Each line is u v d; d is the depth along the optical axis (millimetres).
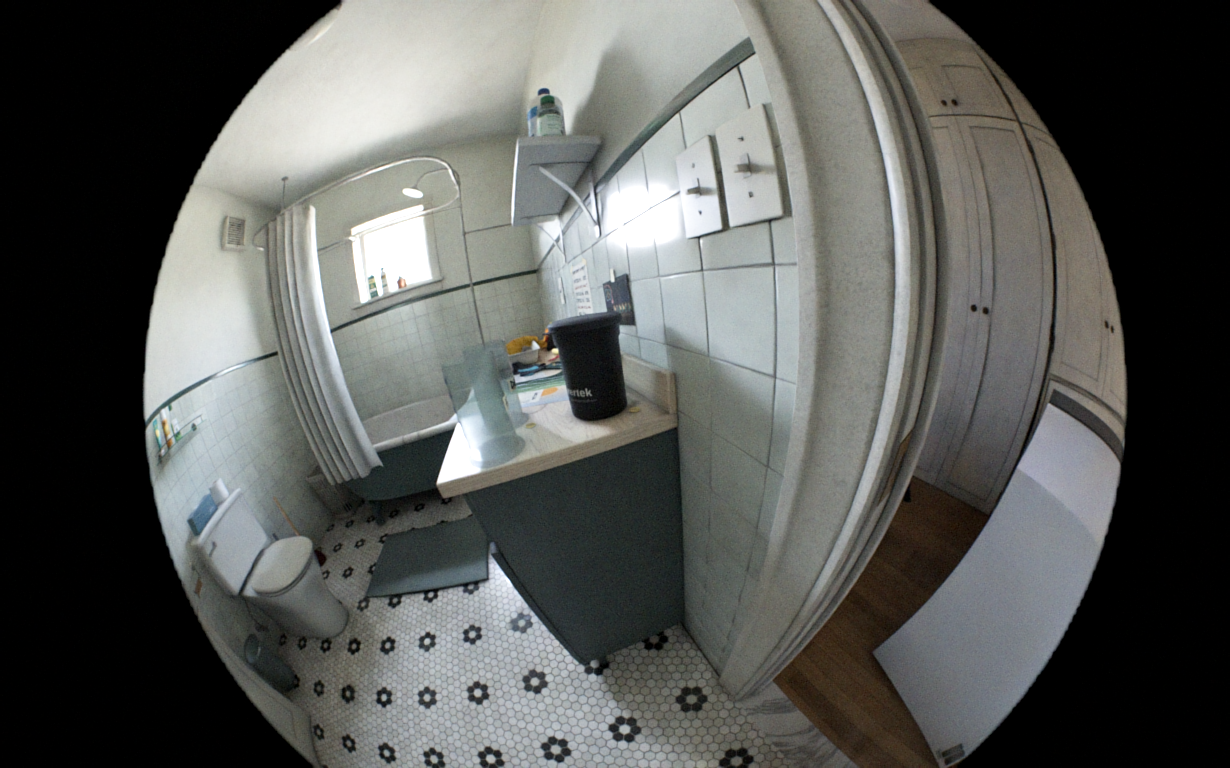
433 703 455
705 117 213
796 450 241
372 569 985
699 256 315
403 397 1787
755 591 346
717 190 244
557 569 479
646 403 524
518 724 462
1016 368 526
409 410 1757
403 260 1595
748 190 210
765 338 262
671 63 210
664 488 522
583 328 412
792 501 257
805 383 216
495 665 662
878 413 164
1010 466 570
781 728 385
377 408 1703
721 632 527
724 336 319
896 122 75
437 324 1770
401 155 1191
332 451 917
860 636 569
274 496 775
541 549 451
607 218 525
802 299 196
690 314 370
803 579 259
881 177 105
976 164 364
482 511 385
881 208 115
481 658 679
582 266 774
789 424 260
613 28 247
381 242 1461
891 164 94
